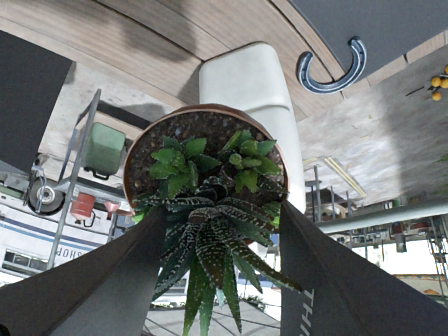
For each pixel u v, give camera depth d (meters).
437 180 1.380
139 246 0.062
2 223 4.603
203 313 0.069
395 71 0.192
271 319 3.486
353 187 2.294
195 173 0.088
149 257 0.067
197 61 0.346
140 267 0.061
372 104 0.997
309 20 0.213
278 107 0.215
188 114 0.104
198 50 0.326
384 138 1.205
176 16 0.286
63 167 1.916
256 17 0.247
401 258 4.642
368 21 0.165
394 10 0.132
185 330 0.065
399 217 0.171
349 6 0.168
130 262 0.056
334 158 1.748
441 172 1.196
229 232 0.073
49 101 1.195
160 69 0.384
